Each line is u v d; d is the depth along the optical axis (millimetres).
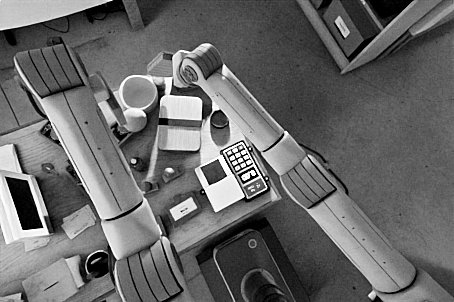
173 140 826
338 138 1931
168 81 949
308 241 1743
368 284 1713
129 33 1982
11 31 1902
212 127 923
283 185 591
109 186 418
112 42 1953
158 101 928
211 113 921
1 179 683
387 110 2018
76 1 1552
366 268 569
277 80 1999
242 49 2034
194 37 2022
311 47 2091
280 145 582
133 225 426
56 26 1943
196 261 1655
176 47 1989
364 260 561
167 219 839
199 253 1667
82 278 742
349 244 564
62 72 384
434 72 2127
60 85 392
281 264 1567
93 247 802
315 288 1680
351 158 1904
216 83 571
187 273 1635
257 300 1153
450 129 2022
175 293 440
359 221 560
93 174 408
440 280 1761
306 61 2058
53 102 389
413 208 1857
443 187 1911
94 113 412
